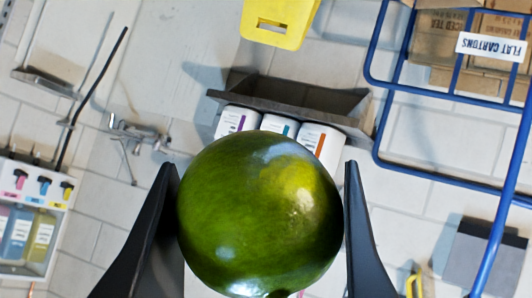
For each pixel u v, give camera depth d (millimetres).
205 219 156
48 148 2983
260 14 2239
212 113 2960
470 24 2200
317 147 2498
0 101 2702
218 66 3001
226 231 154
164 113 3073
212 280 161
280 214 154
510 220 2331
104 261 3046
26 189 2725
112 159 3151
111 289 152
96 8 3038
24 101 2812
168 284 172
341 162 2657
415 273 2437
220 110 2952
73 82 3019
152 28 3215
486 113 2450
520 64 2362
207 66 3027
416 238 2462
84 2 2968
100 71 3150
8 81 2715
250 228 153
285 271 157
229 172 158
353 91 2701
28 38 2747
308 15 2210
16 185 2637
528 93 1426
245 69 2942
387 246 2502
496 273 2236
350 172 166
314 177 162
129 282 152
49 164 3008
